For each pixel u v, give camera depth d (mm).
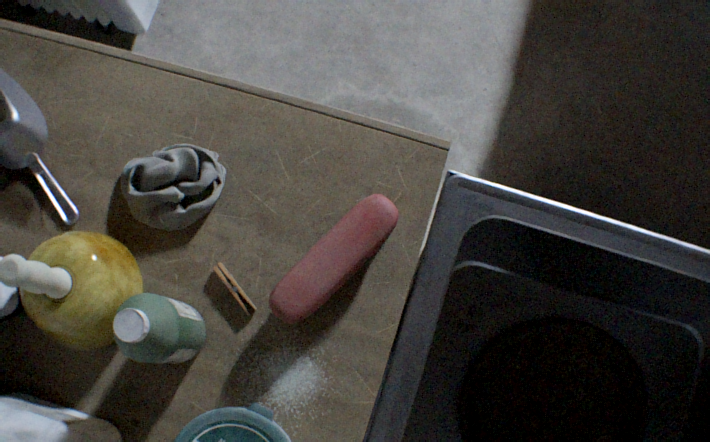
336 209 1016
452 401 1298
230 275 992
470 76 1987
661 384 1299
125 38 2010
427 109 1974
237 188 1021
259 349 989
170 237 1011
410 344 994
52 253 903
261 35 2007
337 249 955
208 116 1036
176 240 1011
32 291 814
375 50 1999
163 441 971
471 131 1964
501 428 1283
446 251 1012
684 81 1984
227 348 989
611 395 1289
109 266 920
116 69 1048
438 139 1028
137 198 987
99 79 1046
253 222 1014
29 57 1052
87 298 896
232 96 1040
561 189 1940
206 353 988
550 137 1961
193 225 1014
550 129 1964
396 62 1993
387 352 987
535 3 2018
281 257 1007
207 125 1034
